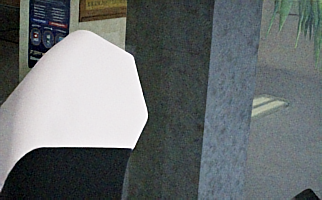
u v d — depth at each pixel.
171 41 0.335
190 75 0.332
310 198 0.150
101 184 0.093
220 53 0.329
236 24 0.335
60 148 0.092
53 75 0.108
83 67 0.118
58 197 0.085
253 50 0.356
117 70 0.127
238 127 0.362
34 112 0.096
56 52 0.118
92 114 0.106
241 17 0.338
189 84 0.333
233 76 0.345
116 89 0.120
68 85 0.108
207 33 0.320
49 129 0.094
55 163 0.089
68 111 0.101
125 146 0.105
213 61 0.325
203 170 0.341
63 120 0.098
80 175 0.091
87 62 0.121
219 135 0.347
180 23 0.330
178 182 0.350
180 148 0.344
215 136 0.343
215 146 0.346
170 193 0.355
